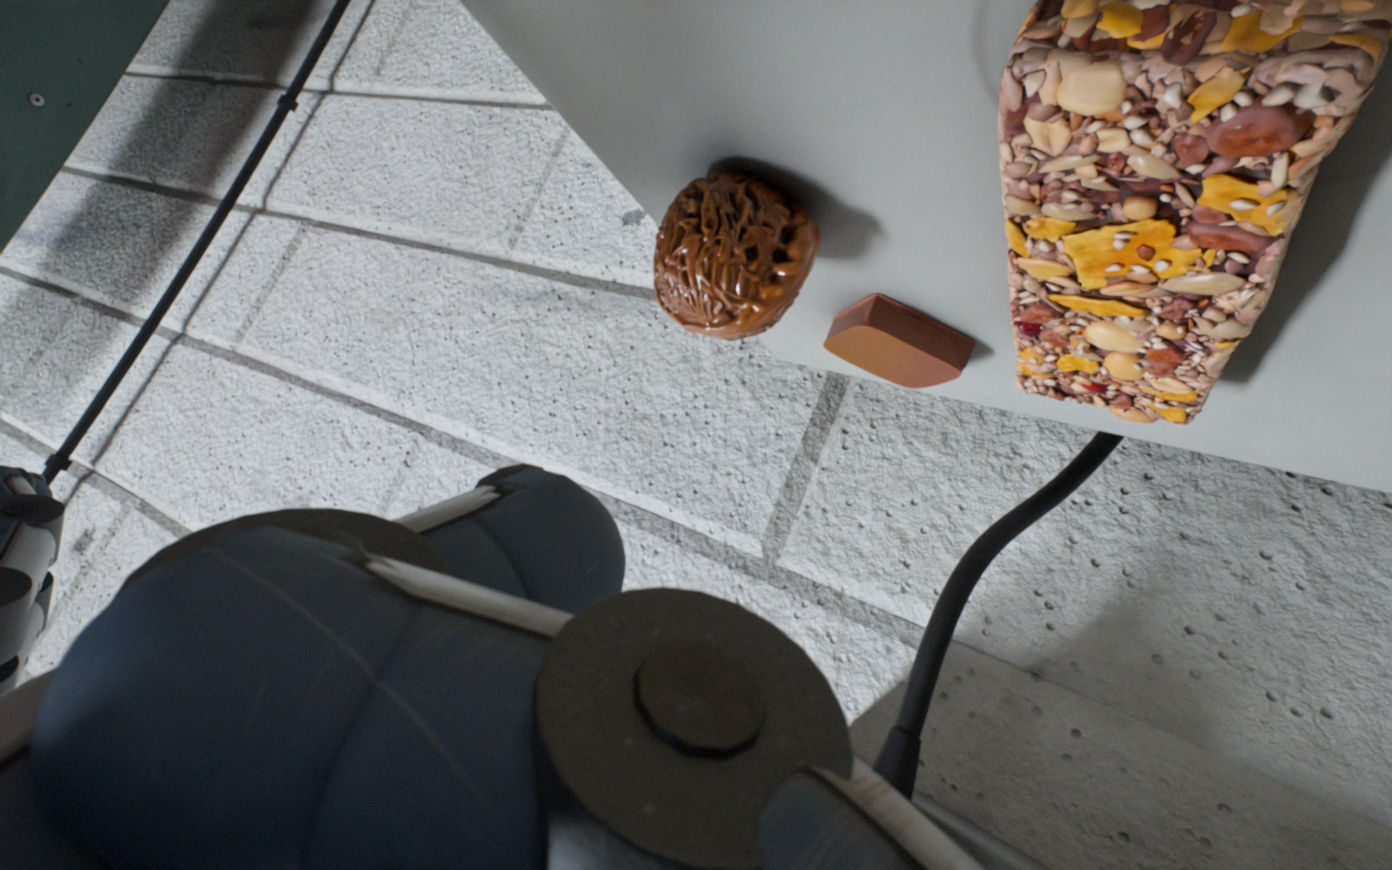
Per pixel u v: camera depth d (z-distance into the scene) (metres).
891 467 0.314
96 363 0.650
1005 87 0.104
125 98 0.823
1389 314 0.142
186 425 0.563
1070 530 0.277
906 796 0.215
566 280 0.448
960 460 0.303
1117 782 0.247
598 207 0.456
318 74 0.670
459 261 0.499
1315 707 0.235
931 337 0.210
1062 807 0.251
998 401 0.249
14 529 0.222
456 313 0.481
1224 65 0.092
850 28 0.125
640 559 0.353
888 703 0.283
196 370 0.585
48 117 0.614
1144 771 0.245
